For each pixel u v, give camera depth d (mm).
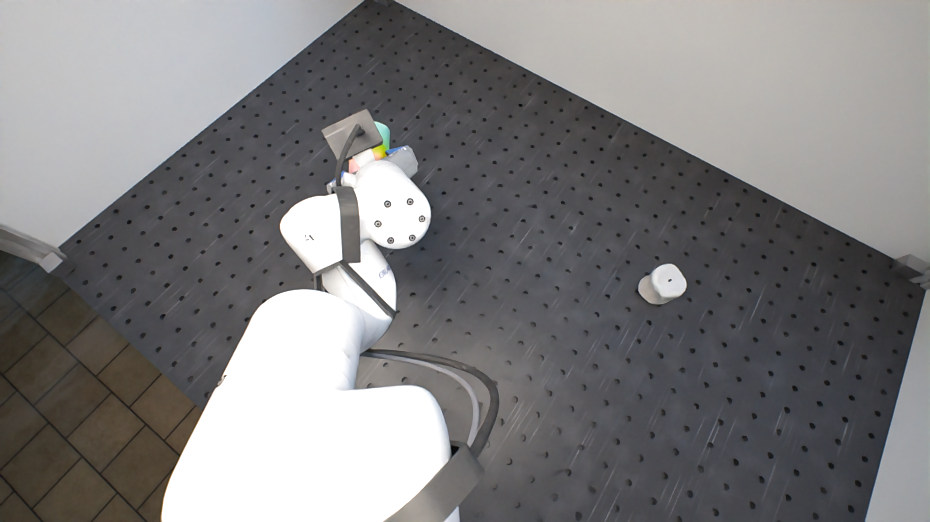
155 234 916
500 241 920
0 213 779
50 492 1366
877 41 652
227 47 967
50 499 1358
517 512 711
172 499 176
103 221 927
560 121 1061
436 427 207
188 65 915
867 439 765
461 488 188
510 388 794
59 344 1562
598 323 848
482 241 933
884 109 715
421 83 1108
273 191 965
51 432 1439
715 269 900
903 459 716
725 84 844
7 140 727
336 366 249
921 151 729
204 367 802
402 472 181
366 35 1179
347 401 207
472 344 827
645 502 720
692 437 763
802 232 940
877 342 839
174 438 1437
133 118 881
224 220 932
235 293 863
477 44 1171
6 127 716
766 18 716
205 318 841
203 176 979
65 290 1648
